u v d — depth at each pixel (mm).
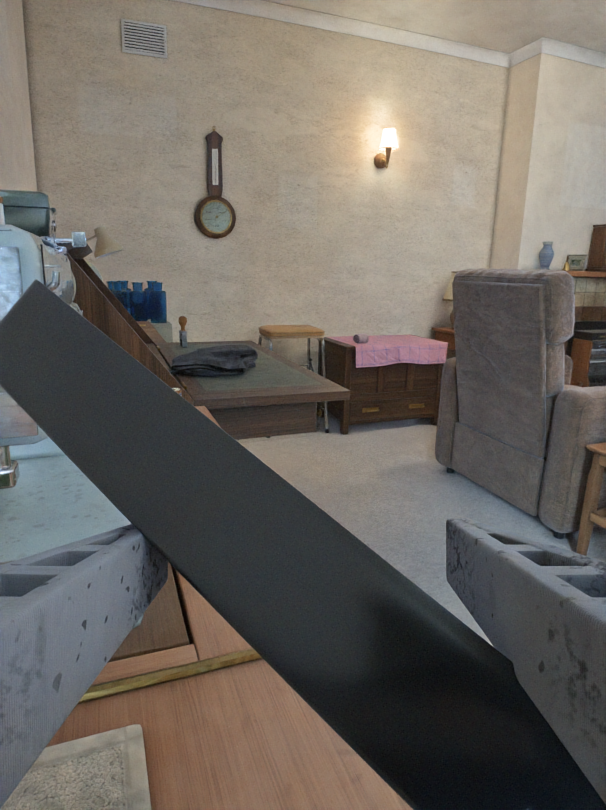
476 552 82
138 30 2725
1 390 279
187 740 266
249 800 235
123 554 77
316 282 3441
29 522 434
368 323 3653
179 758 255
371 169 3387
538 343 1862
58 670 56
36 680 52
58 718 56
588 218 3756
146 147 2885
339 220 3394
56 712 56
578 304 3745
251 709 286
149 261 3038
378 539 1960
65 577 62
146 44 2753
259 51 2971
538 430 1967
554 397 1945
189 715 281
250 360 1271
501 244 3768
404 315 3742
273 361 1402
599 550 1903
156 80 2821
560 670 54
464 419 2405
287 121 3124
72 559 76
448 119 3495
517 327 1942
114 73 2742
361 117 3279
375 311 3650
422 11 2939
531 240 3619
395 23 3096
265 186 3172
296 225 3300
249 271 3264
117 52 2723
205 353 1235
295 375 1223
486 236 3830
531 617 61
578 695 50
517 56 3451
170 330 2681
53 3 2569
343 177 3333
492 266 3873
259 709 286
